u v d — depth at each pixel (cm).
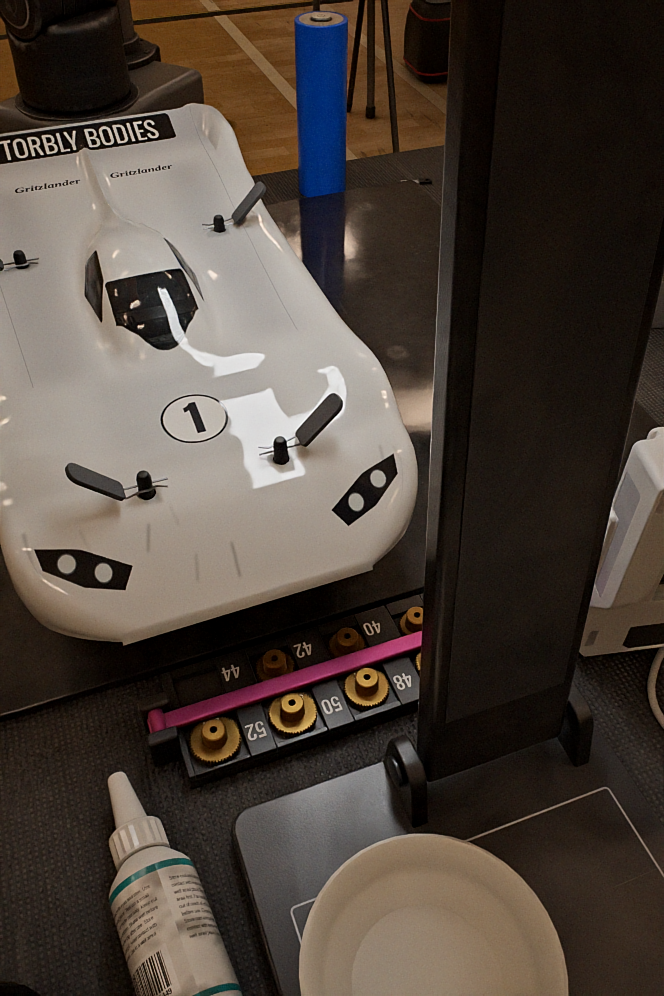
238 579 33.7
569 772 34.0
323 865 31.4
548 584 27.5
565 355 21.9
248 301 41.6
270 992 29.6
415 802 31.6
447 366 21.2
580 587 28.2
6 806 34.4
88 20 72.3
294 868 31.4
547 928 27.6
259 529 34.1
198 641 39.3
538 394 22.4
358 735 36.6
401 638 38.4
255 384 37.5
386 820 32.6
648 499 29.6
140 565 32.9
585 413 23.5
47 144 51.0
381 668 38.2
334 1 362.1
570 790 33.5
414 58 294.0
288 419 36.2
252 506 34.2
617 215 19.9
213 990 27.1
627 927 29.9
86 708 37.5
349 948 28.8
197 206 47.9
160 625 32.9
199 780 34.5
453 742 31.3
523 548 26.0
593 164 18.9
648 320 22.3
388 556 43.0
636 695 38.0
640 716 37.3
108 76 75.2
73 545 32.4
